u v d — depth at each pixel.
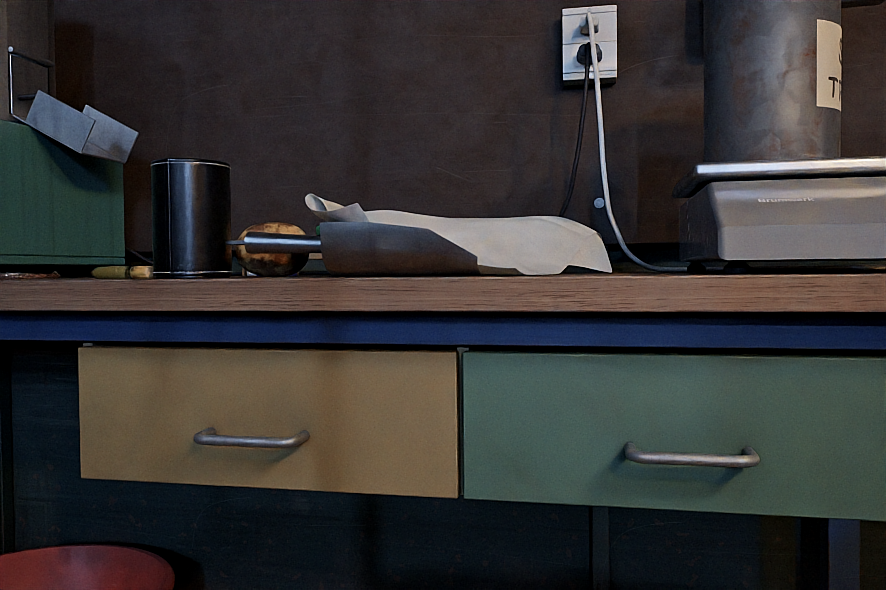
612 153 1.094
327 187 1.186
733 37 0.733
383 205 1.168
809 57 0.708
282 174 1.200
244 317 0.762
